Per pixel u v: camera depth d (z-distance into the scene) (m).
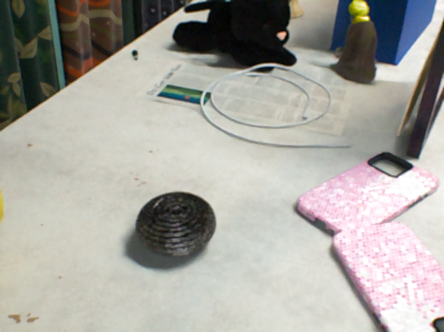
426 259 0.525
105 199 0.606
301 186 0.640
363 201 0.602
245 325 0.472
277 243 0.558
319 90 0.843
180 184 0.634
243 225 0.579
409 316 0.472
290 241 0.561
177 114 0.768
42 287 0.499
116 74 0.864
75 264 0.524
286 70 0.899
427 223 0.594
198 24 0.925
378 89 0.856
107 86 0.829
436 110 0.772
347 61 0.869
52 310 0.478
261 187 0.635
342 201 0.600
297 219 0.590
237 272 0.523
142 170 0.654
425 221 0.596
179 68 0.889
